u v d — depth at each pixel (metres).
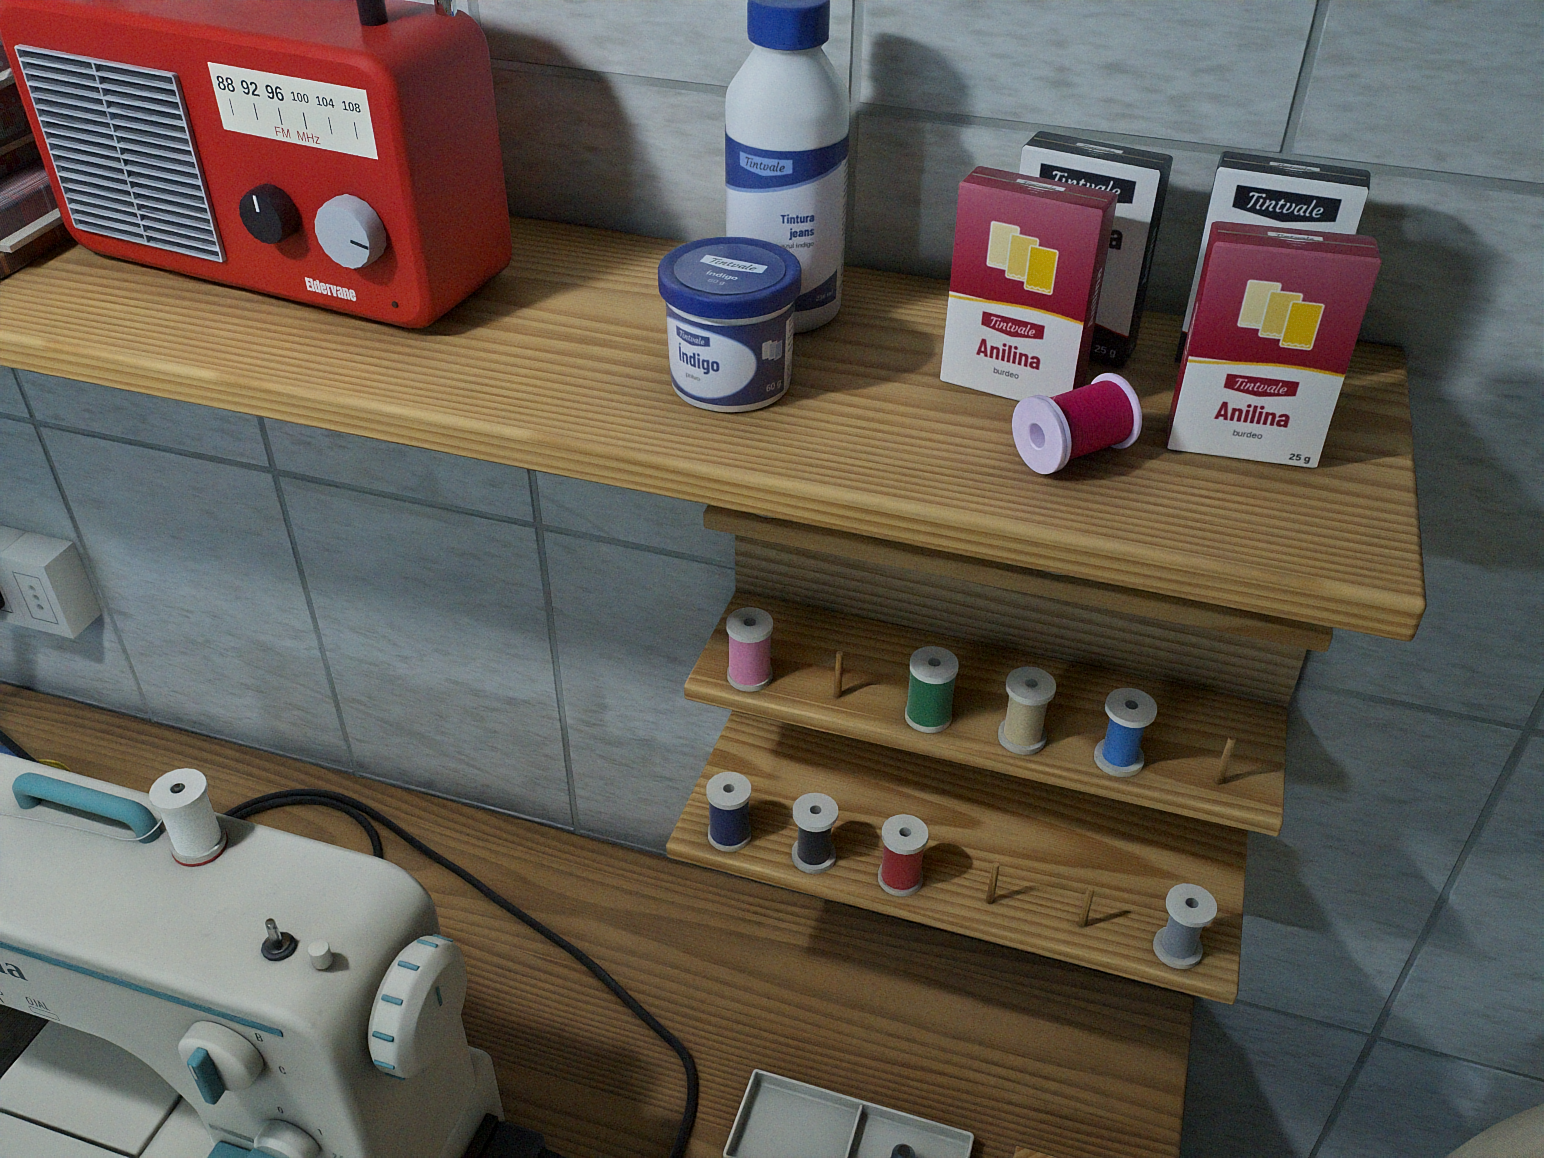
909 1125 0.891
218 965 0.648
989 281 0.582
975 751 0.759
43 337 0.648
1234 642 0.774
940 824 0.845
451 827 1.089
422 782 1.122
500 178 0.657
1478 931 0.863
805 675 0.806
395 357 0.636
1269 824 0.723
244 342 0.646
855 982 0.980
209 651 1.104
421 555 0.957
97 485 1.020
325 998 0.642
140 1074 0.818
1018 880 0.812
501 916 1.022
